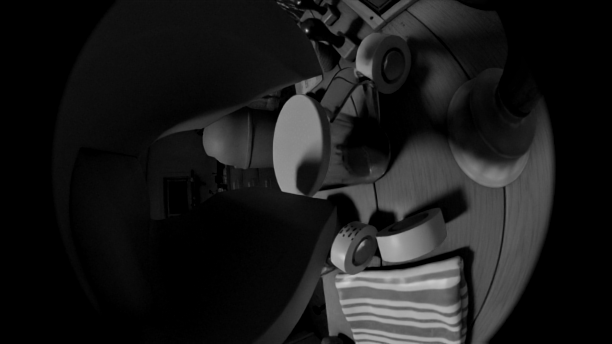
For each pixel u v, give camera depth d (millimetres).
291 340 1395
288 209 56
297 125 96
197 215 62
